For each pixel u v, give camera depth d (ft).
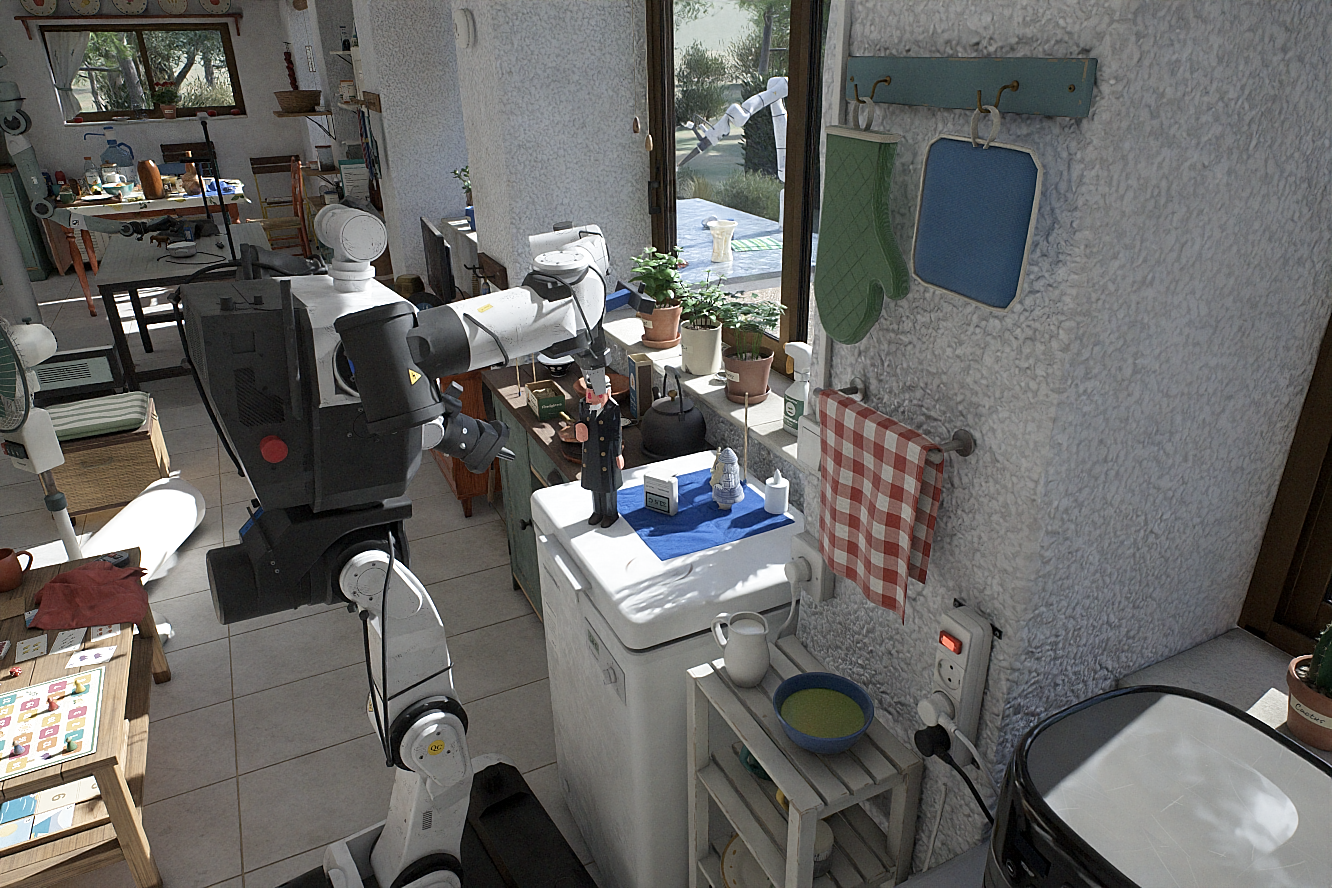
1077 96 2.656
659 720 4.982
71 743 5.846
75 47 24.057
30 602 7.470
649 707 4.911
